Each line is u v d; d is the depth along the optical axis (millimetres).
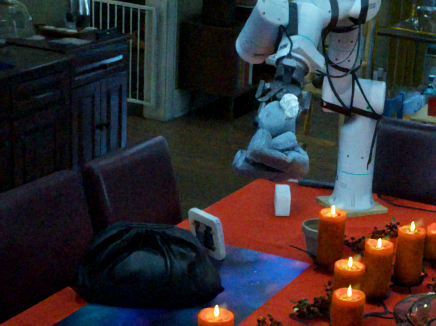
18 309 2657
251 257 3041
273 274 2940
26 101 4829
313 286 2894
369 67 8522
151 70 7071
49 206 2770
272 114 2596
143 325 2558
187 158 6467
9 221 2628
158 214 3235
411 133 3803
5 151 4737
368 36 6066
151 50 7067
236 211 3398
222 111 7634
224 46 7118
